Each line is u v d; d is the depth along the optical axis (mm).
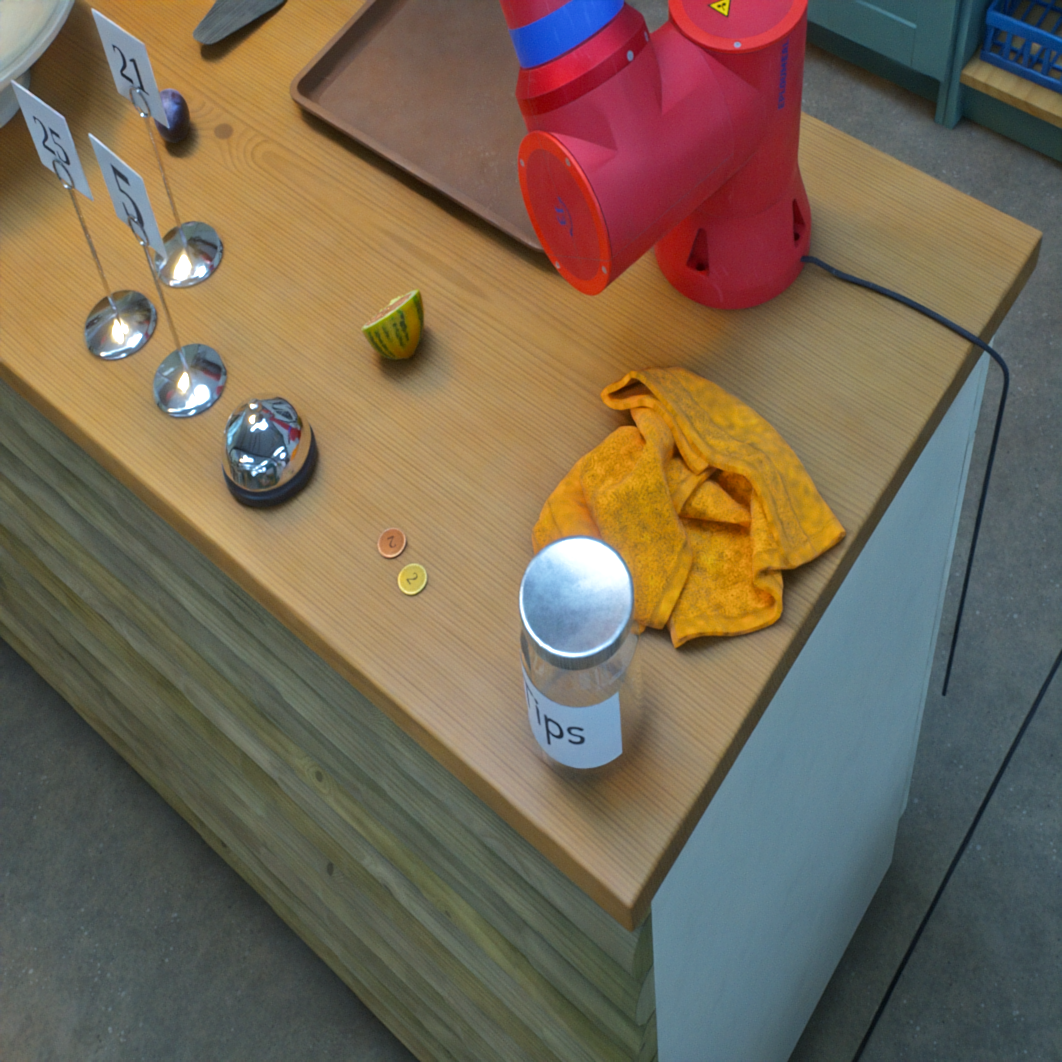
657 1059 1303
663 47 1140
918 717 1770
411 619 1146
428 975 1615
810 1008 1877
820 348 1247
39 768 2213
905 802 1915
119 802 2168
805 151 1374
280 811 1664
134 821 2149
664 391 1182
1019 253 1279
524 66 1113
